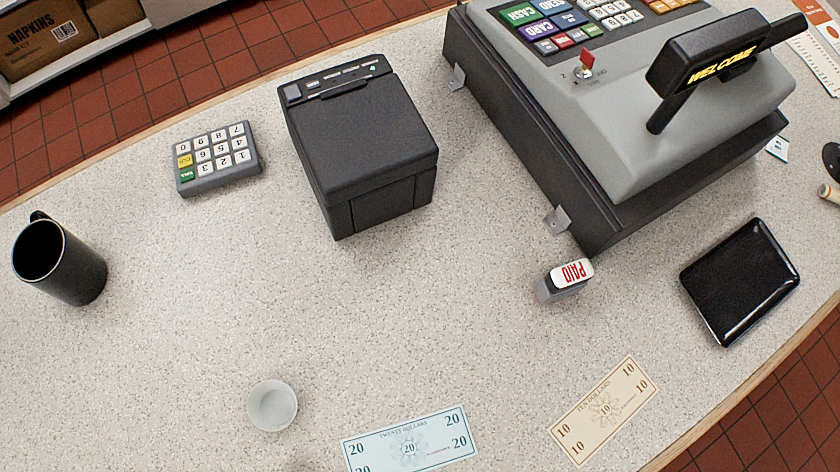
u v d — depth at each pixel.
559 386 0.632
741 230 0.724
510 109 0.704
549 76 0.621
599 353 0.651
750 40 0.430
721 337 0.663
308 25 2.004
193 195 0.694
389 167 0.573
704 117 0.592
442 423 0.606
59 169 1.685
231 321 0.637
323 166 0.566
